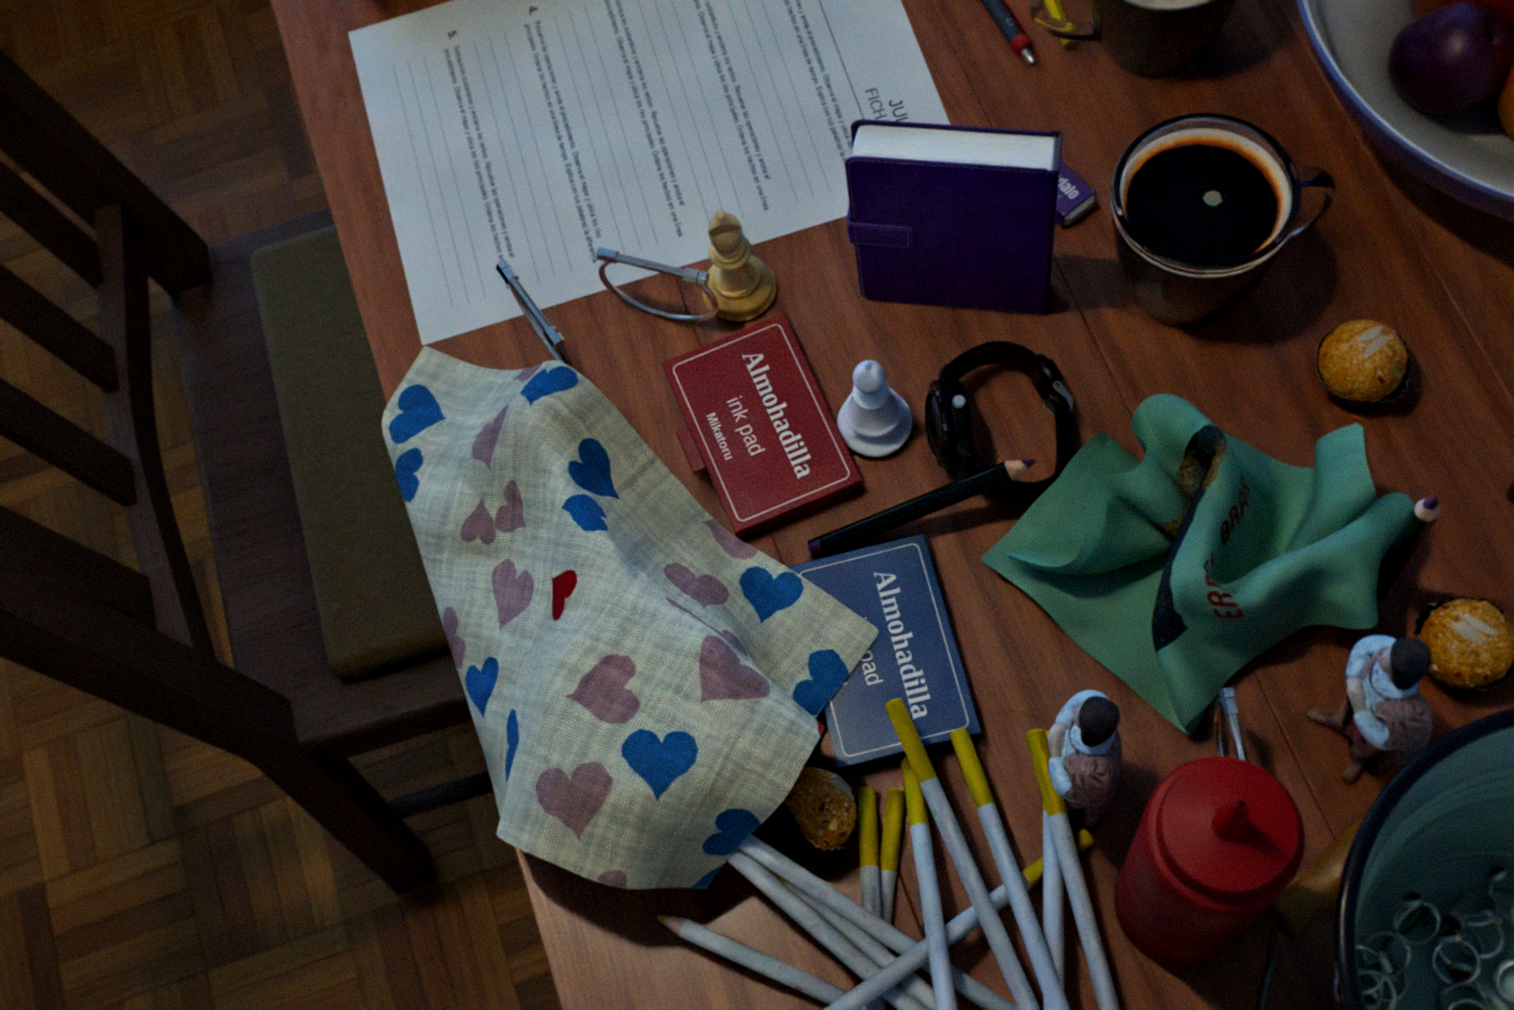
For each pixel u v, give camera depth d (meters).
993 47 0.946
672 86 0.961
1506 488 0.822
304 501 1.201
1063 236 0.899
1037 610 0.827
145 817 1.640
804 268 0.910
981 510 0.849
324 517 1.193
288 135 1.909
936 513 0.851
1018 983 0.740
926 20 0.958
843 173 0.928
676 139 0.948
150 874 1.618
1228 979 0.756
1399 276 0.868
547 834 0.737
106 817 1.644
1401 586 0.811
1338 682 0.798
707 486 0.871
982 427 0.865
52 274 1.878
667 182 0.939
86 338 1.122
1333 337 0.829
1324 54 0.809
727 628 0.792
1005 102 0.933
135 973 1.586
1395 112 0.857
